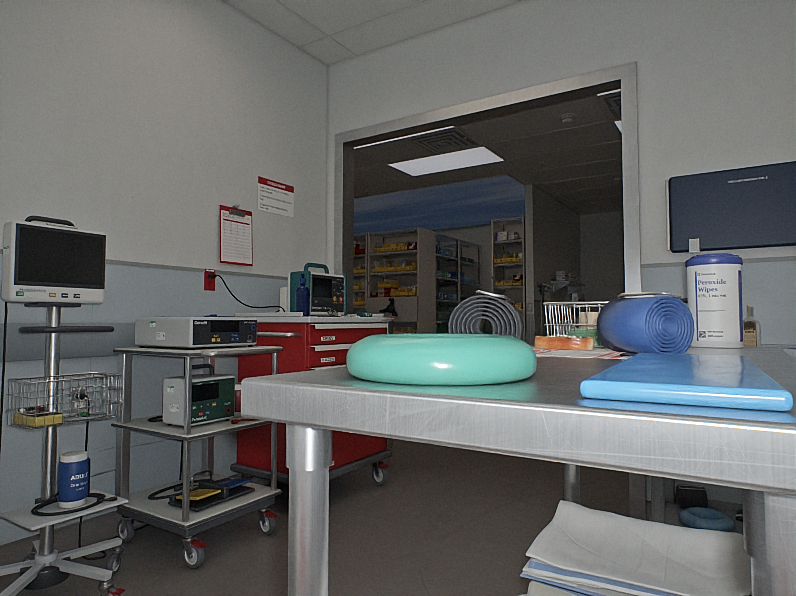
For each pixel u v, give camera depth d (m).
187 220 2.762
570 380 0.517
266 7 3.053
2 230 2.066
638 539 1.141
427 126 3.331
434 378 0.466
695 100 2.505
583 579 0.999
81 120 2.327
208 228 2.870
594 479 3.234
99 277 1.965
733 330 1.134
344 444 2.831
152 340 2.299
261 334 2.675
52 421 1.705
